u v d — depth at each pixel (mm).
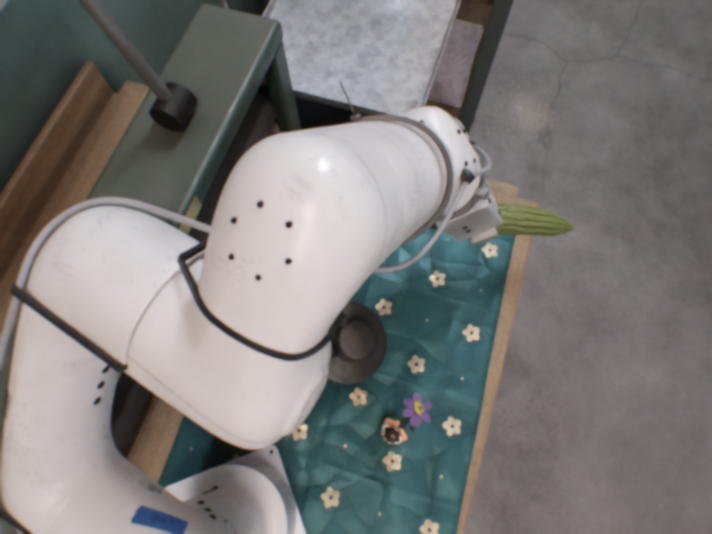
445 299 655
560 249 1593
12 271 701
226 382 216
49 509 315
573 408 1419
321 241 189
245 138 652
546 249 1593
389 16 900
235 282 197
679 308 1517
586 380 1446
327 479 580
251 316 200
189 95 509
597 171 1692
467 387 614
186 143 523
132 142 525
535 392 1437
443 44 869
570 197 1658
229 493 463
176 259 244
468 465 582
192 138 525
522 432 1398
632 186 1669
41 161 704
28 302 244
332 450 591
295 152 193
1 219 665
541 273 1565
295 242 188
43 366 270
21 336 261
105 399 333
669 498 1329
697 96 1798
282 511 501
